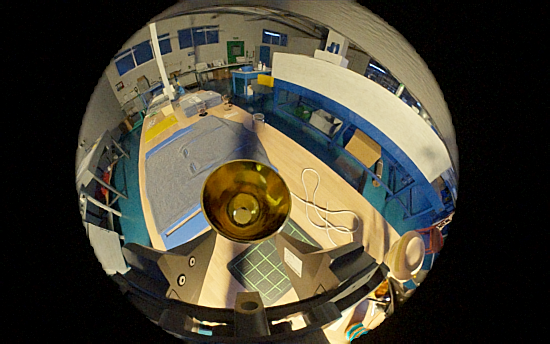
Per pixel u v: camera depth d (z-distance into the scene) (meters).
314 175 0.529
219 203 0.126
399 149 0.843
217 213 0.117
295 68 1.291
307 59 1.077
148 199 0.372
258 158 0.550
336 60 1.145
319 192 0.479
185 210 0.377
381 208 1.237
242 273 0.285
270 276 0.284
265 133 0.681
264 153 0.576
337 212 0.421
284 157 0.580
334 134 2.122
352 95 1.005
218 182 0.110
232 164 0.108
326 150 1.831
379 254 0.295
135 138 1.852
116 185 1.079
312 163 0.571
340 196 0.470
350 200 0.459
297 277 0.060
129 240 0.701
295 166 0.552
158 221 0.330
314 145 1.874
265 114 2.352
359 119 1.116
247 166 0.118
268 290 0.254
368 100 0.888
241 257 0.317
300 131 2.072
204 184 0.084
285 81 1.566
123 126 1.698
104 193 0.749
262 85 2.010
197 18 1.711
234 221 0.139
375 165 1.754
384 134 0.939
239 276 0.277
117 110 1.827
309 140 1.939
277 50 5.783
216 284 0.250
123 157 1.470
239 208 0.152
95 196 0.555
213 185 0.103
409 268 0.050
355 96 0.984
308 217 0.410
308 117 2.439
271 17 2.541
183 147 0.568
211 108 0.869
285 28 4.385
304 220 0.407
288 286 0.263
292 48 6.000
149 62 1.986
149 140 0.623
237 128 0.689
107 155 1.206
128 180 1.194
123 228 0.752
